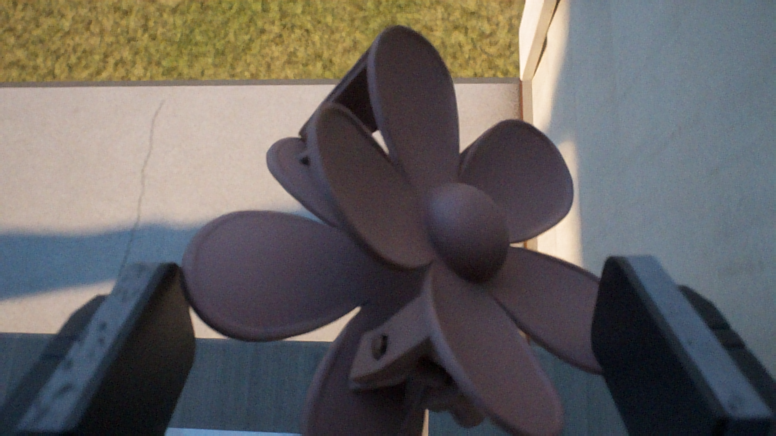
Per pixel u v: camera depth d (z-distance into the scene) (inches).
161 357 3.56
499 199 4.84
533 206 4.97
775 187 11.09
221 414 10.35
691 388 2.82
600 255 23.14
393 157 4.04
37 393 2.96
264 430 10.22
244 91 48.43
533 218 4.88
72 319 3.48
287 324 3.91
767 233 11.30
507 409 3.13
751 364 3.11
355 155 3.58
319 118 3.12
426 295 3.42
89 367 2.90
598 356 4.08
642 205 18.23
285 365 10.50
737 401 2.68
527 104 43.94
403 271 3.39
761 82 11.62
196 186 46.48
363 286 4.31
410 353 3.45
